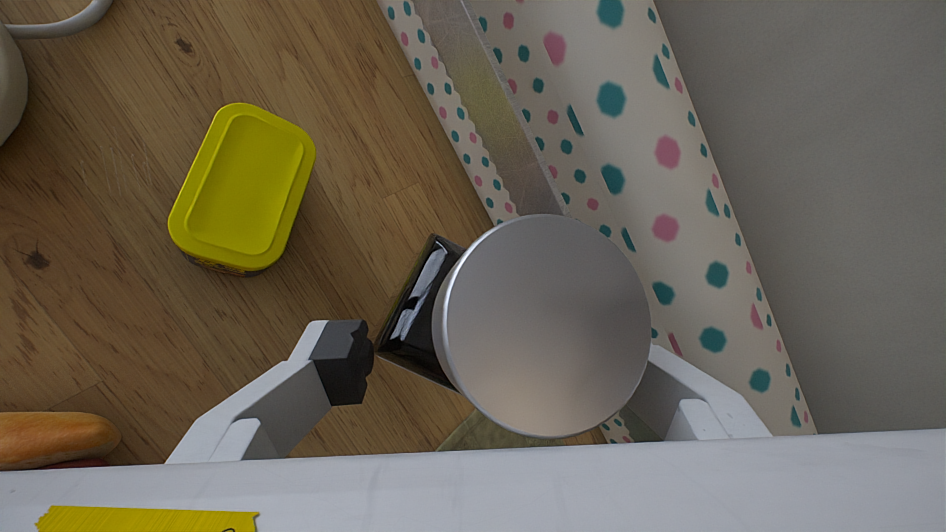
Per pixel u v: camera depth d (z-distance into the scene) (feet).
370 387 0.914
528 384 0.204
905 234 0.905
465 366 0.198
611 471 0.181
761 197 1.067
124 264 0.683
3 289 0.595
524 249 0.216
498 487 0.176
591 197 0.855
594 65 0.727
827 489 0.170
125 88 0.721
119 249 0.682
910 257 0.919
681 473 0.179
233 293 0.776
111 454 0.639
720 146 1.072
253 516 0.167
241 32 0.858
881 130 0.847
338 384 0.310
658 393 0.280
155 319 0.698
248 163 0.683
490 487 0.176
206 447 0.226
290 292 0.840
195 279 0.742
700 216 0.784
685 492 0.171
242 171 0.675
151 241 0.711
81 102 0.681
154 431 0.674
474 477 0.181
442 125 1.090
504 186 0.756
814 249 1.043
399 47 1.111
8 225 0.608
